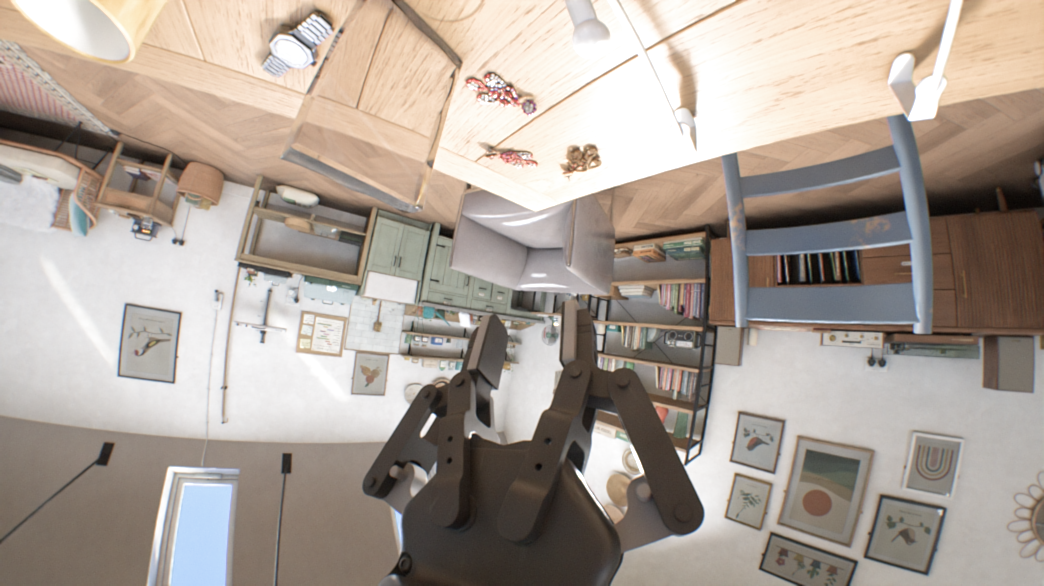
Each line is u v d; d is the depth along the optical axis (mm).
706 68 187
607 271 1618
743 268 529
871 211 1253
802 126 209
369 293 2667
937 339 823
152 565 1072
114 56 87
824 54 135
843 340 1240
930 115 100
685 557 1898
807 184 429
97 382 1359
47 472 846
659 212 2055
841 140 875
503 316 3503
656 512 72
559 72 226
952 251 777
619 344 2971
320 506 2227
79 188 1039
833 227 401
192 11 132
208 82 216
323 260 2792
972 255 698
